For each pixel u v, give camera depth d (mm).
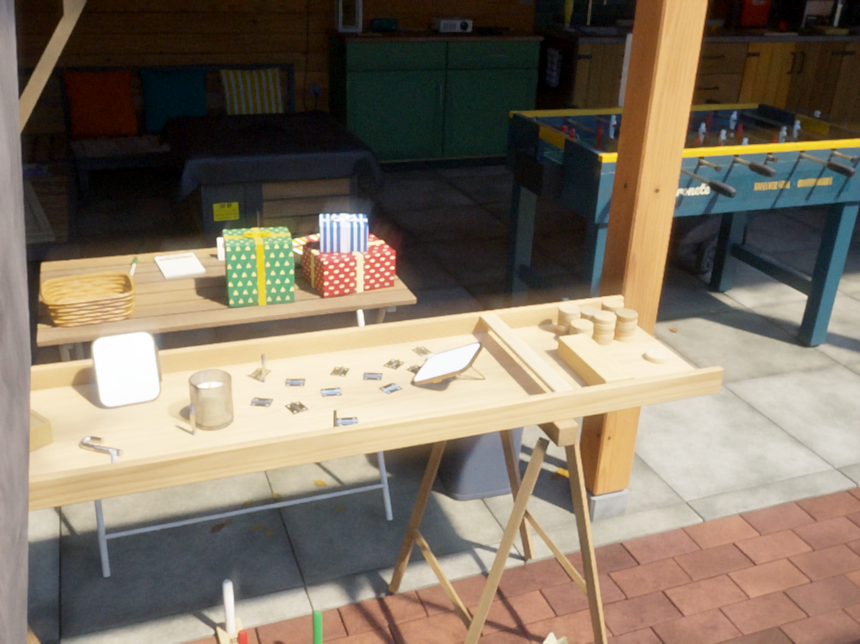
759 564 2481
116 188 5437
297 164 3937
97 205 5121
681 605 2312
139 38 5487
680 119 2146
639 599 2327
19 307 611
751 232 5165
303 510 2609
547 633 2202
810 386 3451
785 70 6532
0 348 608
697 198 3184
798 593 2373
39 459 1526
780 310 4128
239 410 1701
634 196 2205
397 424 1601
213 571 2355
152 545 2440
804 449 3031
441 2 6072
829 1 6661
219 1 5564
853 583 2421
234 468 1516
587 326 1995
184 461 1476
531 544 2412
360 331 1946
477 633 1903
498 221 5158
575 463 1805
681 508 2695
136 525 2515
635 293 2320
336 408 1723
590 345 1922
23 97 611
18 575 694
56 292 2107
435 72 5781
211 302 2186
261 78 5683
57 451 1550
